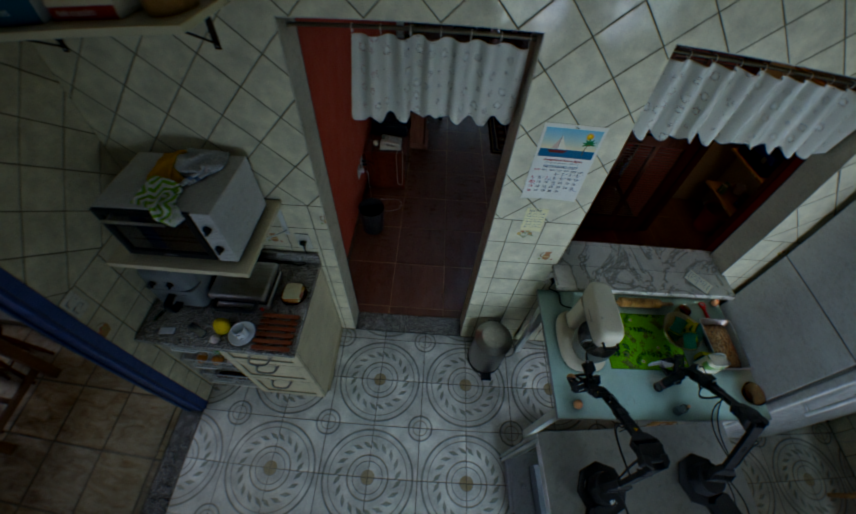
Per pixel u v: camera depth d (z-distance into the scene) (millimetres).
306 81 1261
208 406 2199
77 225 1266
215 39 1017
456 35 6559
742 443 1186
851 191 1310
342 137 2505
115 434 2043
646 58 997
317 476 1990
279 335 1608
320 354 2026
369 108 1235
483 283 2022
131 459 1964
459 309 2755
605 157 1291
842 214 1348
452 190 3648
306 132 1309
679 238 3363
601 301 1557
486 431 2193
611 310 1528
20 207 1046
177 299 1625
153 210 1080
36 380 2204
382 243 3150
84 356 1405
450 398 2318
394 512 1894
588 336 1743
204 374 2117
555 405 1596
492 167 3930
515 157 1320
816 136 1210
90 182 1308
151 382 1711
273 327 1632
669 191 2975
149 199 1109
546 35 972
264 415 2190
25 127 1035
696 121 1196
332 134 2248
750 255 1690
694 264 1880
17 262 1046
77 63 1077
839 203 1368
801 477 2012
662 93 1132
